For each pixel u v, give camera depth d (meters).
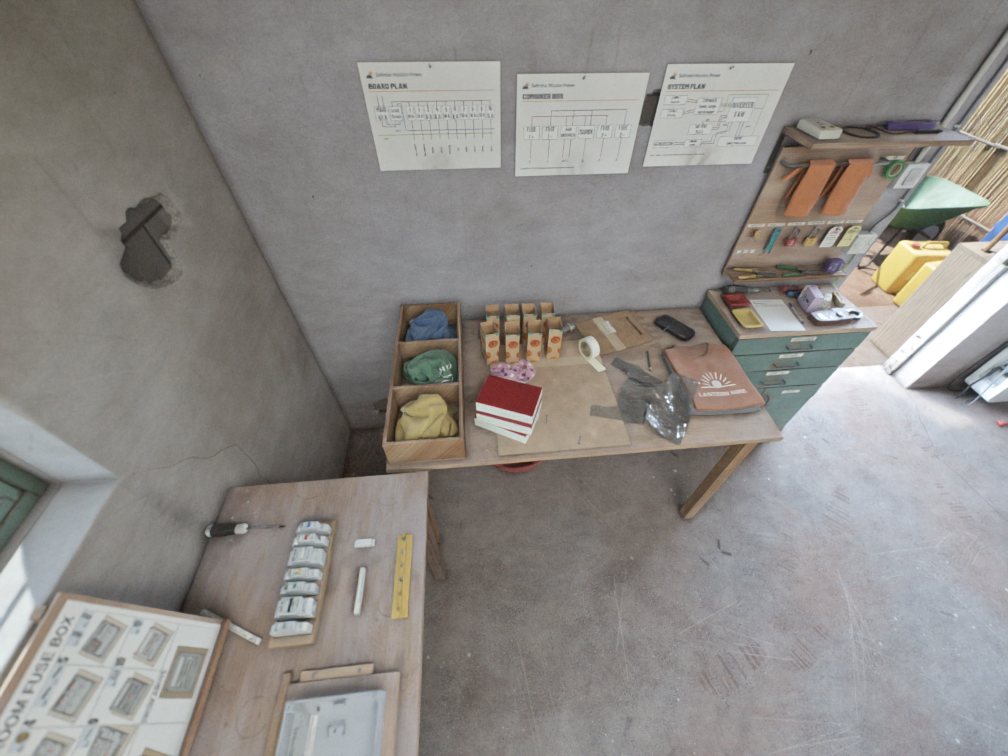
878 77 1.263
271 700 0.874
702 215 1.559
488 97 1.197
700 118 1.297
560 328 1.592
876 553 1.935
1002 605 1.790
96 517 0.797
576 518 2.035
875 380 2.690
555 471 2.211
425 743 1.466
